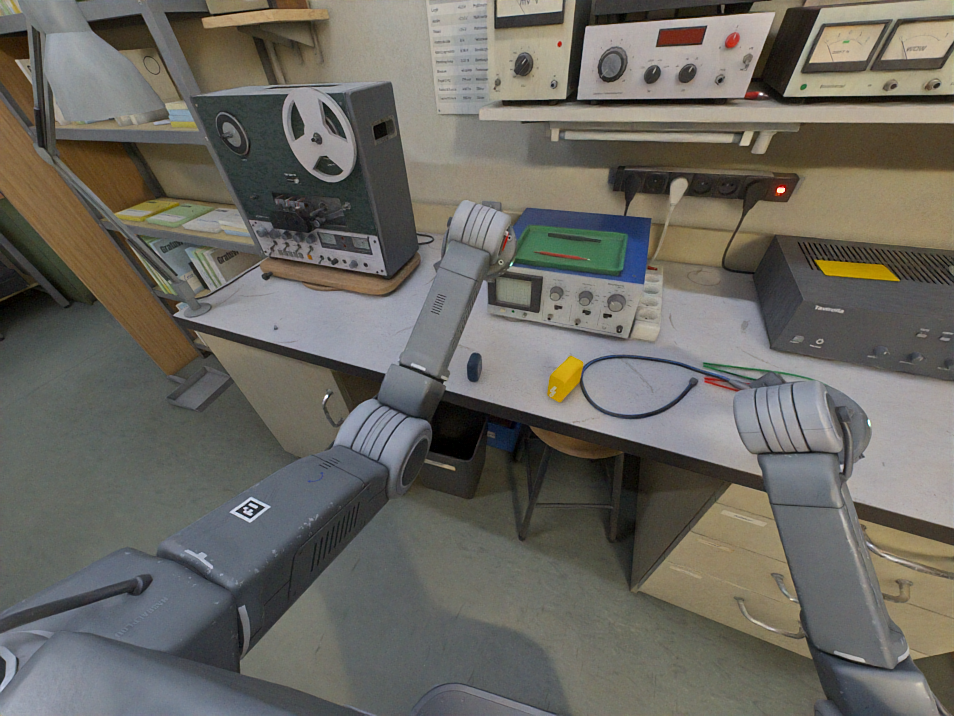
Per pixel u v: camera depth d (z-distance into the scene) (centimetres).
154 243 154.9
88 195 84.9
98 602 19.2
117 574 20.9
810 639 33.6
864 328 65.9
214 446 165.5
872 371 70.1
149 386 198.1
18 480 158.8
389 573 122.1
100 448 168.9
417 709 78.5
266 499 28.1
